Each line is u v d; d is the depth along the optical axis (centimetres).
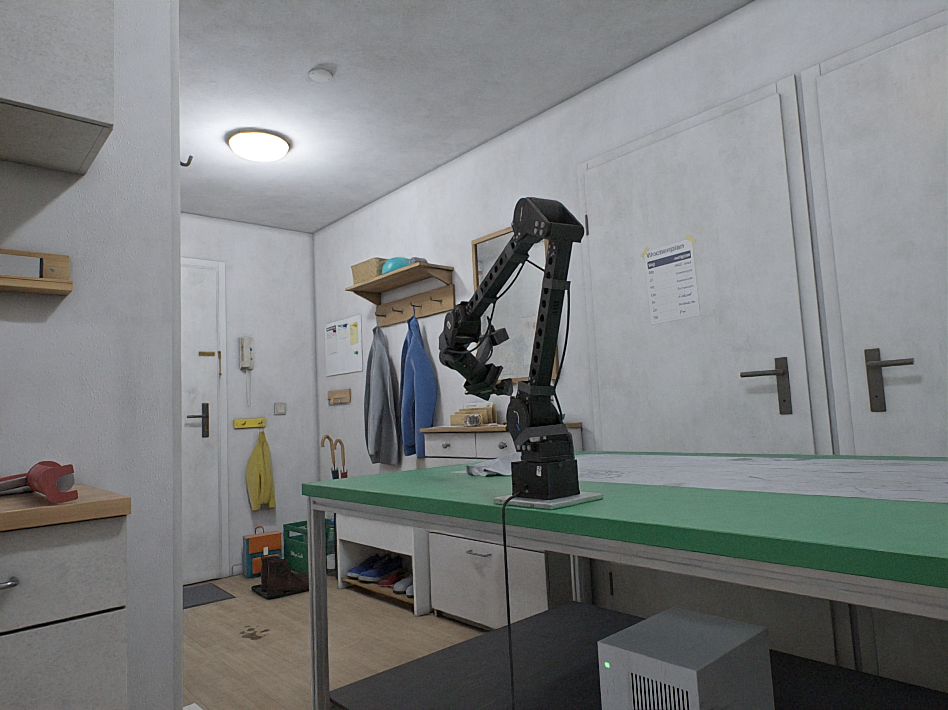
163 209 149.9
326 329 452.7
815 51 206.9
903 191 184.6
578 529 102.4
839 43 201.4
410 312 373.1
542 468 114.4
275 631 295.8
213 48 234.5
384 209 400.4
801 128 209.6
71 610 96.5
